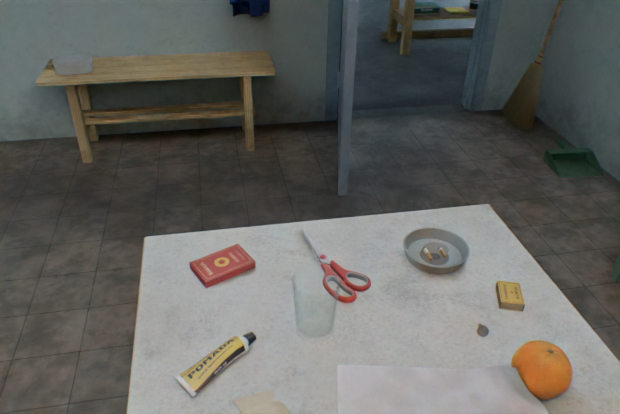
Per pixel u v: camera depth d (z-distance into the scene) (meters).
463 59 4.290
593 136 2.914
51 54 2.792
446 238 1.044
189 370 0.775
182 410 0.729
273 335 0.843
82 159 2.830
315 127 3.207
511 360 0.811
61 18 2.712
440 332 0.855
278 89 3.126
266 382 0.769
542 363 0.721
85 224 2.355
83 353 1.767
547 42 3.039
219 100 3.093
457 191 2.645
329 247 1.029
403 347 0.828
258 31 2.931
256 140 3.051
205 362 0.776
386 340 0.839
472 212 1.138
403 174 2.770
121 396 1.634
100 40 2.801
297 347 0.824
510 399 0.753
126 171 2.737
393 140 3.087
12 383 1.665
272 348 0.821
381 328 0.860
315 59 3.074
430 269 0.962
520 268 0.989
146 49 2.869
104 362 1.738
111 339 1.819
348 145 2.436
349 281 0.934
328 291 0.918
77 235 2.289
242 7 2.740
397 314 0.886
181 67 2.726
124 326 1.868
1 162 2.786
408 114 3.389
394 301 0.911
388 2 5.791
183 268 0.970
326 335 0.845
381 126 3.237
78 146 2.948
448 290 0.936
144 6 2.756
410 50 4.450
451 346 0.832
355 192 2.617
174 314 0.876
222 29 2.889
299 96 3.174
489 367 0.787
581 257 2.236
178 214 2.433
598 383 0.780
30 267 2.113
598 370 0.799
